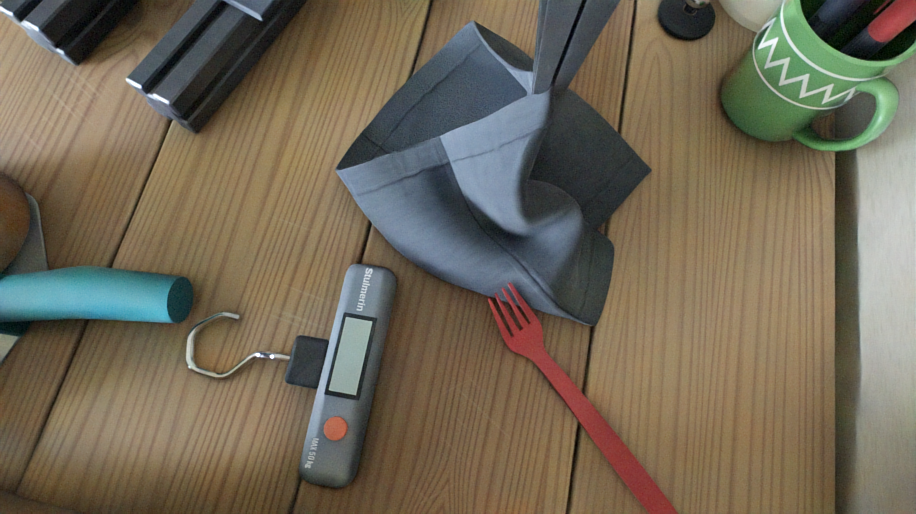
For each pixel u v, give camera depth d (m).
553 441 0.319
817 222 0.364
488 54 0.383
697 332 0.340
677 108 0.388
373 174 0.328
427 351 0.333
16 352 0.327
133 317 0.301
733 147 0.380
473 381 0.328
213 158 0.368
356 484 0.309
